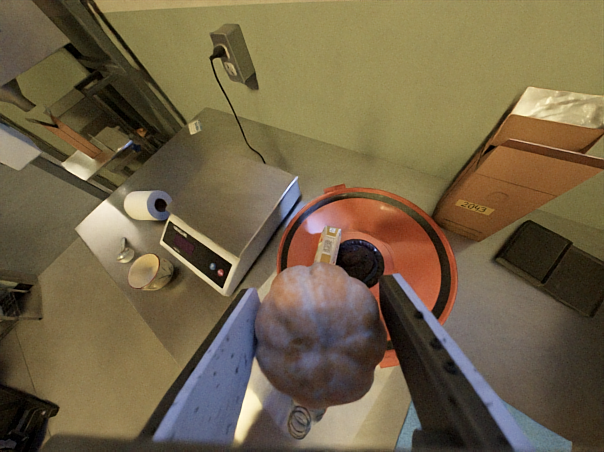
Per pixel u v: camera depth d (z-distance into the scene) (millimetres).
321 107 499
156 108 942
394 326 69
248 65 500
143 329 1394
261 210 423
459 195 322
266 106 615
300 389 70
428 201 446
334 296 73
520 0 217
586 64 225
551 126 238
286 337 70
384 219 420
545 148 199
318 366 69
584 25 206
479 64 278
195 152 702
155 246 548
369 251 410
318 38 371
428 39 287
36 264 1917
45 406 1255
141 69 892
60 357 1426
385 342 78
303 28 372
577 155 189
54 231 2086
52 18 988
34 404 1266
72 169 1023
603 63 218
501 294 343
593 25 203
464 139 369
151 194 526
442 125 371
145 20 604
